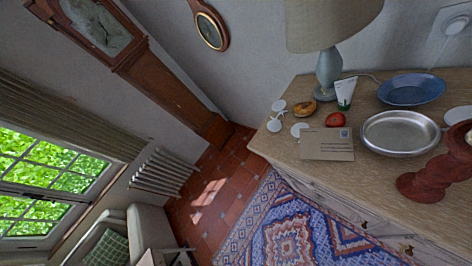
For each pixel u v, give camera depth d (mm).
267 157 604
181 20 999
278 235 1276
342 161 444
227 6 701
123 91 1497
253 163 1846
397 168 369
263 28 687
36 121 1152
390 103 429
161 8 1018
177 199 2257
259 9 623
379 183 372
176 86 1607
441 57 428
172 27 1138
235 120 2319
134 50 1248
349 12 312
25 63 1076
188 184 2315
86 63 1272
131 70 1324
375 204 356
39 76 1134
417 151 329
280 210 1376
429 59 446
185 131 2096
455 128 193
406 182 337
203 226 1747
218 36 868
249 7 642
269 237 1305
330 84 542
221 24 782
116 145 1539
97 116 1428
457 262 366
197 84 1935
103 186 1727
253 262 1269
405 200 333
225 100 1817
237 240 1441
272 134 650
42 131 1174
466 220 278
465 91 378
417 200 318
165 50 1606
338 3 304
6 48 1009
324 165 465
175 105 1665
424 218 305
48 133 1202
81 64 1255
